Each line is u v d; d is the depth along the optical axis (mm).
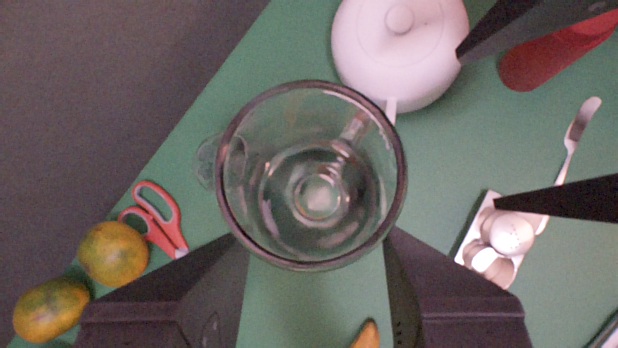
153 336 112
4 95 565
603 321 486
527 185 503
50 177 751
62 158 741
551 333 493
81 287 543
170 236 553
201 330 133
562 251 495
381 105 457
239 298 182
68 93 649
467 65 519
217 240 181
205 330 136
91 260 500
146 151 943
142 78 760
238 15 860
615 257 487
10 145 631
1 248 782
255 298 544
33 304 505
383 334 519
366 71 424
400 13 402
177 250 554
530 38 197
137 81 755
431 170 520
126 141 856
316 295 533
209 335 140
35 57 562
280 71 552
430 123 522
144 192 572
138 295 122
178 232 553
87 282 578
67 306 515
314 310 533
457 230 512
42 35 548
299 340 534
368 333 502
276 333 538
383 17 415
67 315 515
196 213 560
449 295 114
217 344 149
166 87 836
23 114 611
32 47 549
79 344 111
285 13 554
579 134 496
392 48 414
